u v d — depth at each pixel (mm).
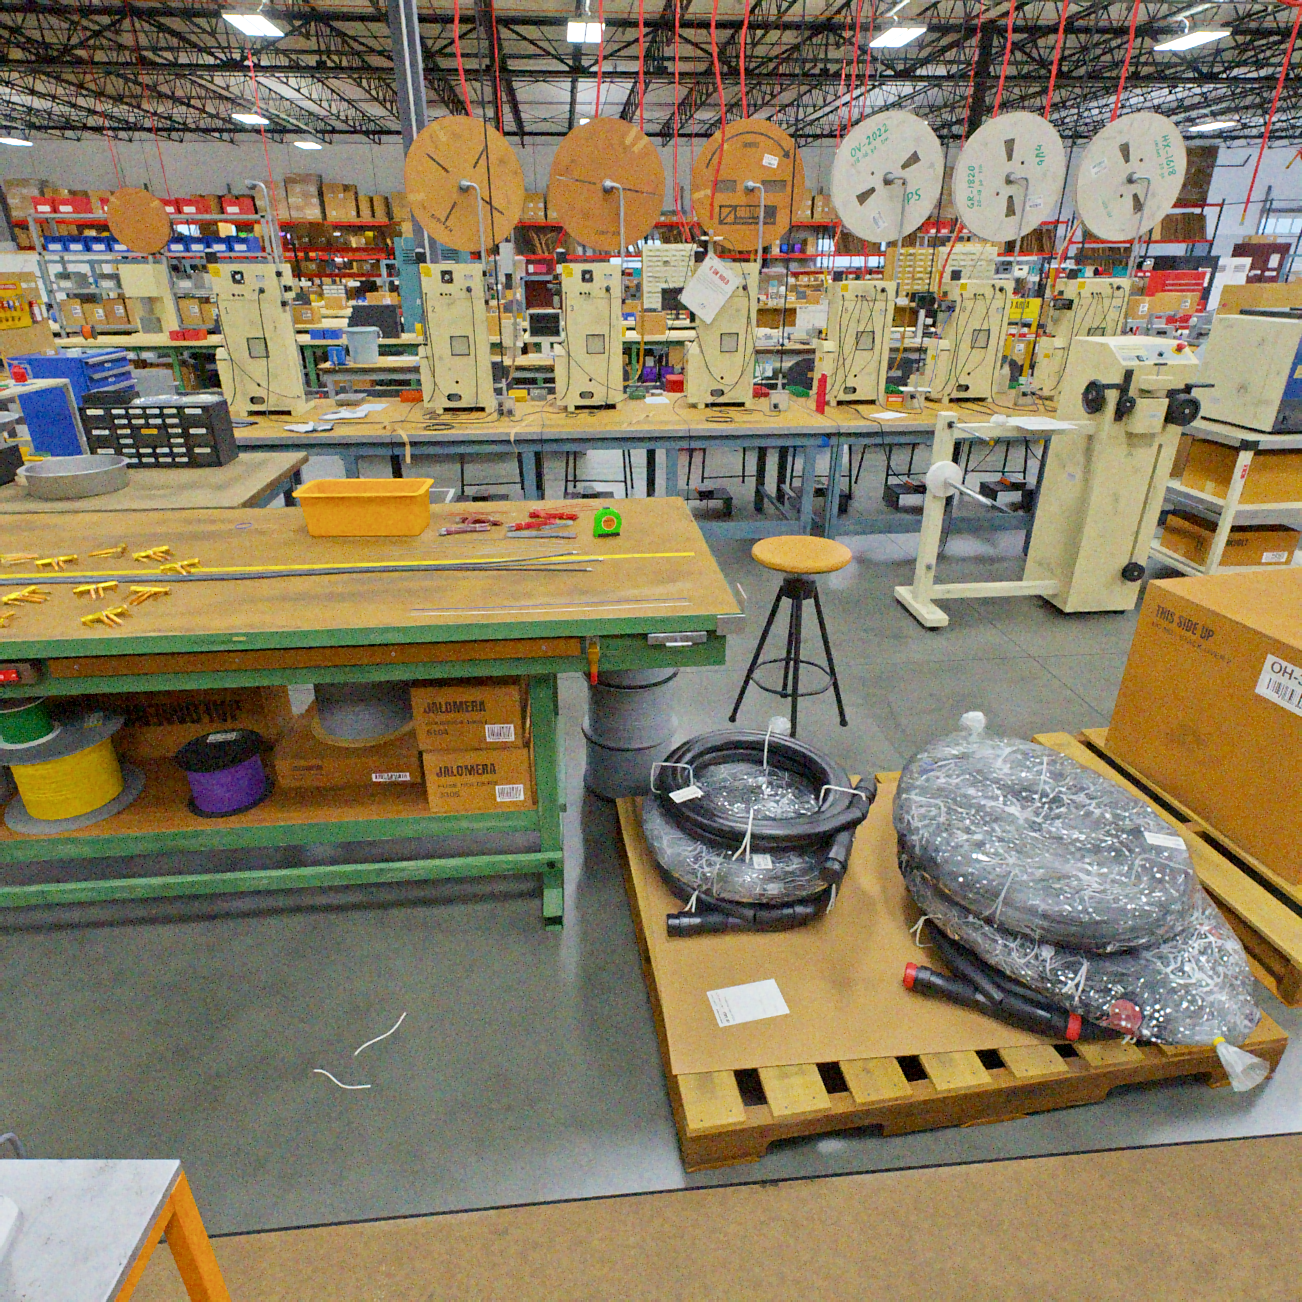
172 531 2185
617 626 1653
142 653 1587
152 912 2148
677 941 1877
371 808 2047
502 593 1768
